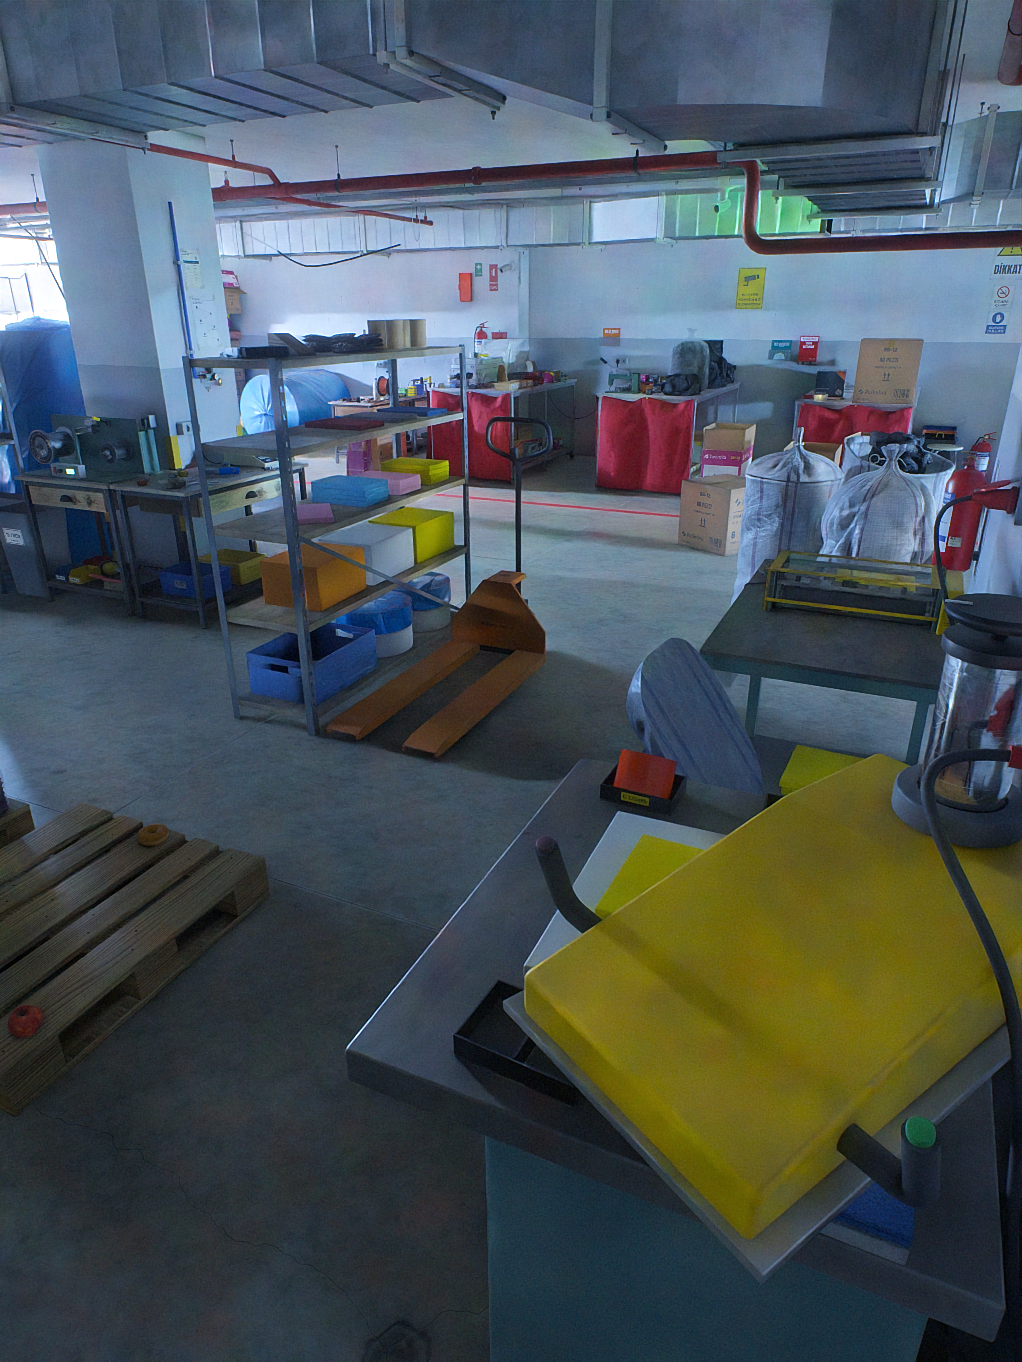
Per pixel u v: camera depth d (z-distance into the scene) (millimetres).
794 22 1881
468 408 9085
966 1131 893
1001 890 867
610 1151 873
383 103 2630
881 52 1985
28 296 13945
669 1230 1007
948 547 3686
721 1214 678
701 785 1546
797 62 1913
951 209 6518
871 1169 669
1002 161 3826
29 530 5392
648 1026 784
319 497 4034
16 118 2667
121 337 5225
